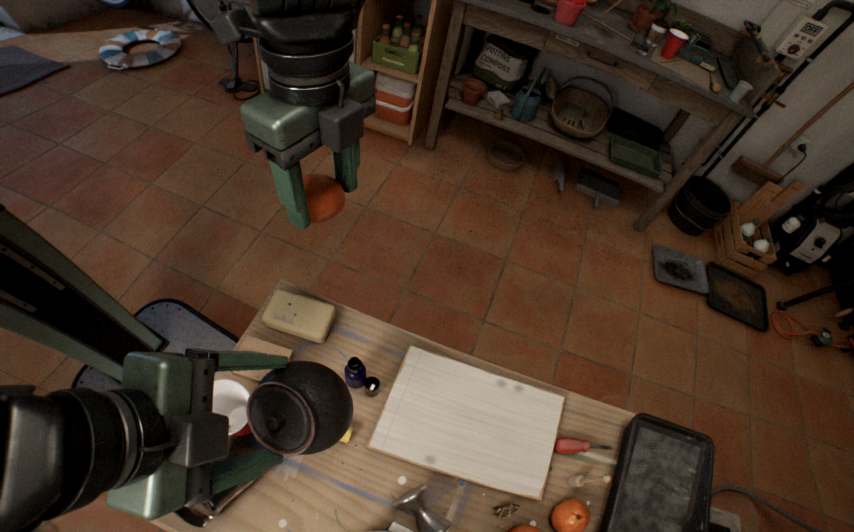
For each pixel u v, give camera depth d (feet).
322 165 6.220
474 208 6.256
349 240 5.525
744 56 4.856
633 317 5.636
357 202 5.922
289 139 0.963
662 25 4.442
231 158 5.989
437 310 5.165
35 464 0.528
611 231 6.535
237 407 1.887
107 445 0.592
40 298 2.078
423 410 2.030
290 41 0.815
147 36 7.400
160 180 5.508
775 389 5.328
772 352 5.727
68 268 2.171
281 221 5.498
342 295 5.043
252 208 5.530
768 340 5.854
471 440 1.981
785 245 6.377
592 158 5.940
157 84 6.761
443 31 5.538
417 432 1.959
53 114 5.879
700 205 6.298
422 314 5.096
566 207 6.647
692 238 6.863
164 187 5.451
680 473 1.973
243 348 2.013
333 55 0.864
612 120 6.692
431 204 6.148
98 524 3.132
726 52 5.303
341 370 2.123
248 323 4.592
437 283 5.391
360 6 0.884
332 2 0.769
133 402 0.692
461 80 6.547
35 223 4.698
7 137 5.431
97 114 6.056
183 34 7.872
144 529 3.175
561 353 5.118
